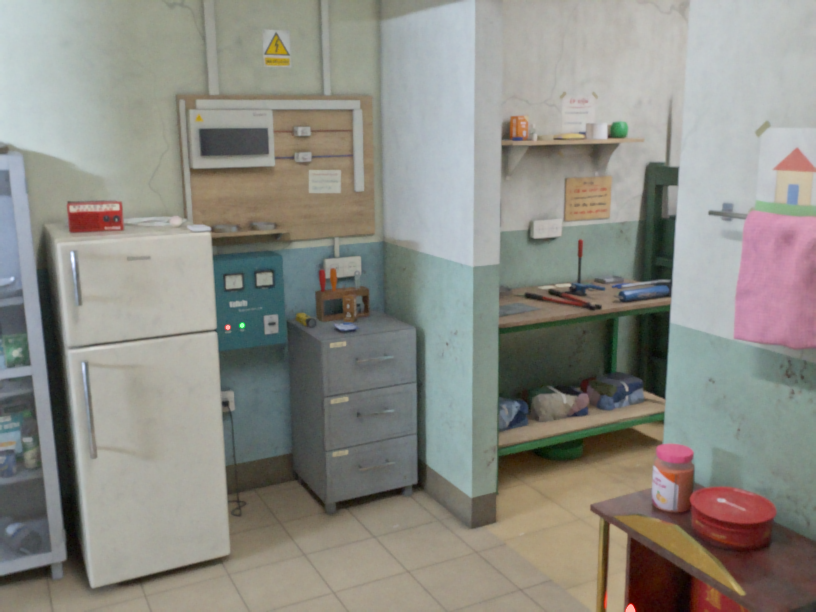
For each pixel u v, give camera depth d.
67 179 3.228
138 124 3.308
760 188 1.986
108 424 2.871
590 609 2.871
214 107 3.392
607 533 2.142
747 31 1.973
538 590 2.989
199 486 3.065
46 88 3.136
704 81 2.102
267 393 3.776
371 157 3.774
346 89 3.677
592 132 4.142
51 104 3.154
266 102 3.485
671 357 2.308
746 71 1.987
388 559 3.208
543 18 4.072
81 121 3.212
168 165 3.390
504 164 4.127
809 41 1.832
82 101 3.201
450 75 3.198
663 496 2.095
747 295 1.966
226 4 3.377
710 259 2.146
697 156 2.148
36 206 3.196
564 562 3.175
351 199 3.767
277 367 3.775
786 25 1.879
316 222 3.711
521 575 3.088
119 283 2.799
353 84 3.688
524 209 4.233
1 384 2.869
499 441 3.789
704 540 1.951
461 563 3.174
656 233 4.561
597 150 4.369
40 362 2.902
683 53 4.517
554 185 4.290
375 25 3.684
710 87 2.087
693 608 2.319
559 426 3.967
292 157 3.598
